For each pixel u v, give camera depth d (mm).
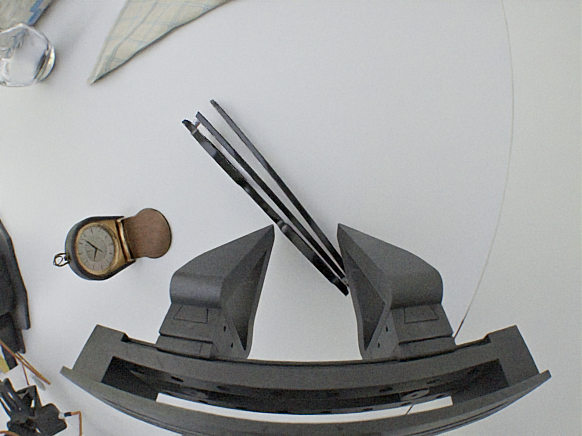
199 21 141
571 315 57
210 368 56
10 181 187
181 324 67
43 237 185
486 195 137
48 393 255
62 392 237
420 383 51
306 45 138
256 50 141
